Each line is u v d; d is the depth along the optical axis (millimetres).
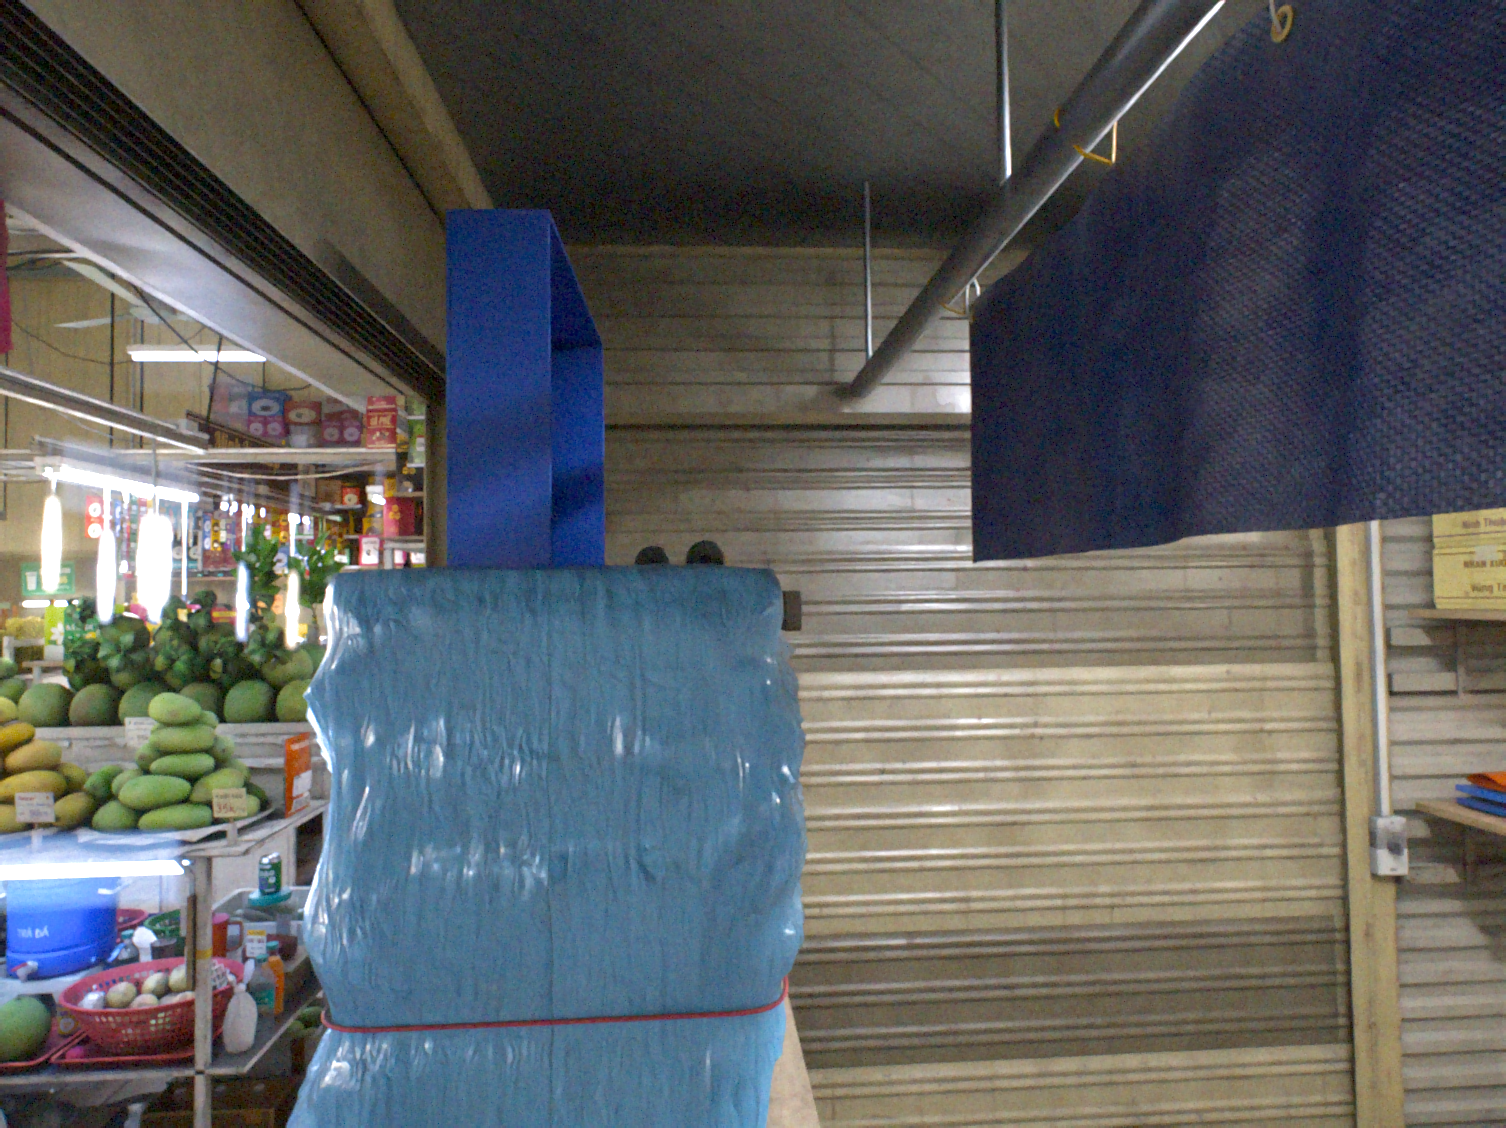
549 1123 561
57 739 2954
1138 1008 1957
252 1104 2912
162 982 2567
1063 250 872
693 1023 583
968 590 1991
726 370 1714
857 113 1404
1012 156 1550
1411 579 2043
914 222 1820
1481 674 1988
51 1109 2691
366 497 7719
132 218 979
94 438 7609
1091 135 730
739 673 575
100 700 3005
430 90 1284
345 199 1153
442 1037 569
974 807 1954
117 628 3143
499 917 569
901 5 1147
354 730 577
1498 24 402
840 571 1970
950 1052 1926
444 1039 569
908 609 1976
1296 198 544
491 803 571
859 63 1272
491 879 566
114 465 4674
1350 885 1946
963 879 1950
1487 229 409
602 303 1701
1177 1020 1956
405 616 567
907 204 1736
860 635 1972
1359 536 1991
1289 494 553
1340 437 500
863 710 1958
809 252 1937
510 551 1047
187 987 2369
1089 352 797
